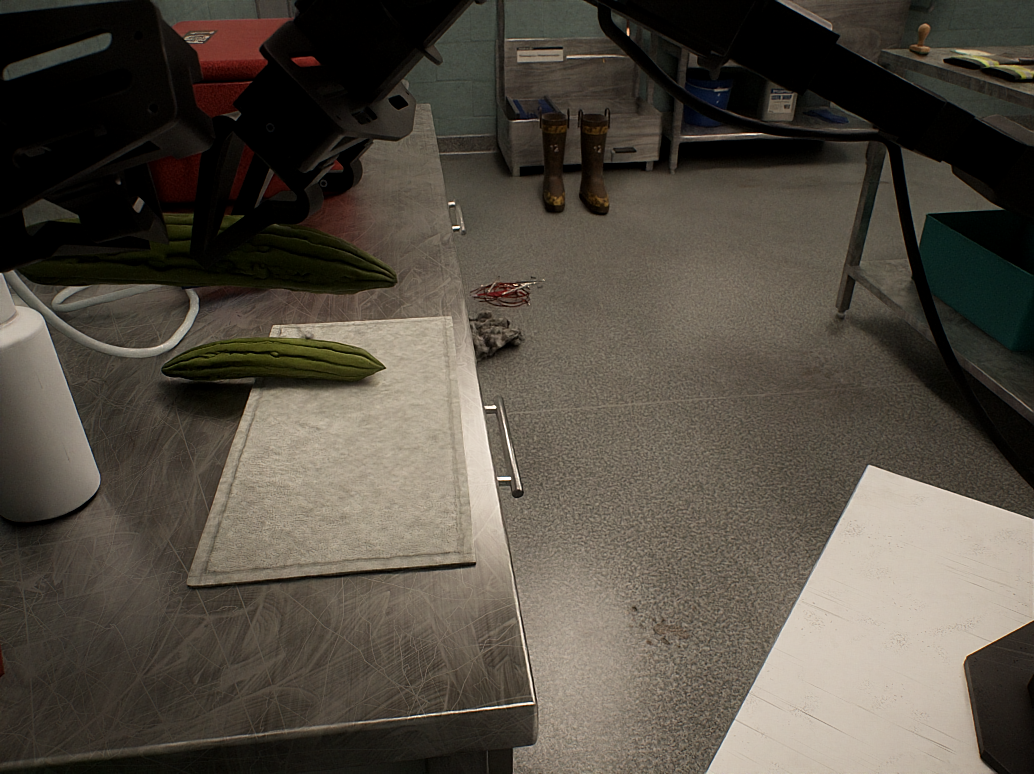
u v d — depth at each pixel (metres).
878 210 3.799
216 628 0.463
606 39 4.465
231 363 0.676
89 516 0.549
